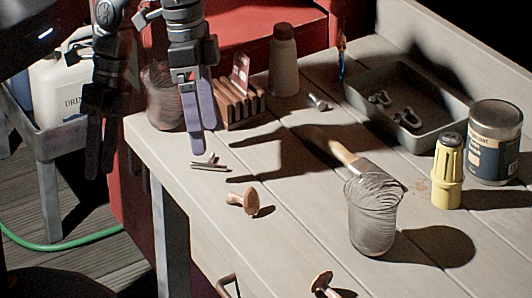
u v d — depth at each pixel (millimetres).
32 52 1818
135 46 2355
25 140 2932
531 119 1694
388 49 1983
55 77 2831
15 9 1819
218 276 1659
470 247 1474
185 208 1618
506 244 1479
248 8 2170
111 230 3017
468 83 1819
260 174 1636
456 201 1548
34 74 2865
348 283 1412
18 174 3296
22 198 3186
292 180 1621
